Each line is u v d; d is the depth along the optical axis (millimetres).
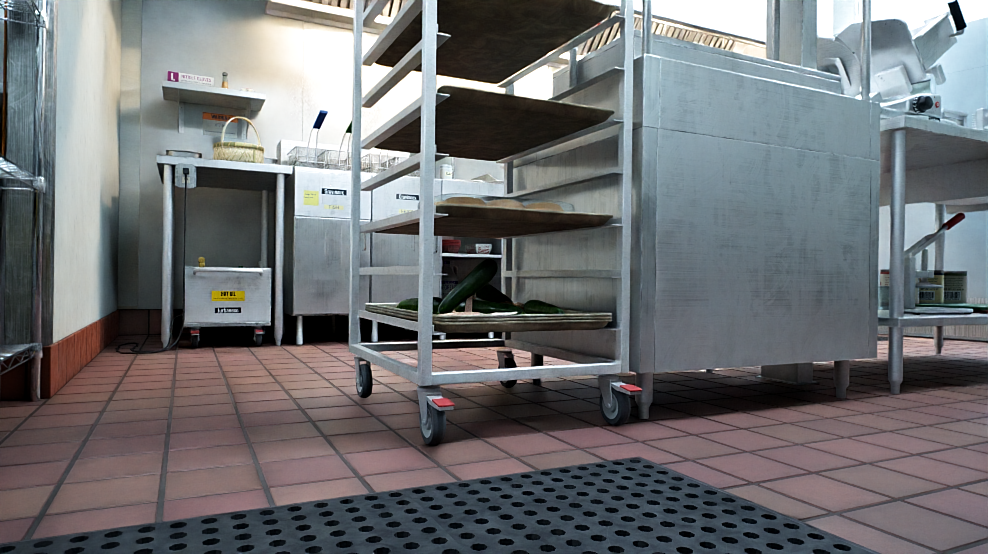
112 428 1471
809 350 1834
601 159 1726
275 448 1321
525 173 2112
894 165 2080
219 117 3881
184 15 3798
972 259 4070
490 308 1586
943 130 2113
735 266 1706
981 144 2260
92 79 2574
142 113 3705
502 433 1477
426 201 1344
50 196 1810
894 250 2076
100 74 2807
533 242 2057
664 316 1601
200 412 1656
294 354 2903
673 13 3987
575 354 1752
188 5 3807
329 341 3504
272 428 1494
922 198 2723
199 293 3067
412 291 3507
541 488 1063
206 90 3574
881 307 2674
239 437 1407
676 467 1227
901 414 1757
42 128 1769
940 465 1266
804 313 1824
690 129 1635
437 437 1326
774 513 963
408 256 3496
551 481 1101
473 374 1394
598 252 1733
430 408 1339
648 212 1577
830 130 1869
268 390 1986
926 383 2314
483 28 1646
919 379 2409
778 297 1778
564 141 1799
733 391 2087
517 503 996
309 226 3264
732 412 1761
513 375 1437
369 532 870
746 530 896
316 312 3282
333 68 4183
